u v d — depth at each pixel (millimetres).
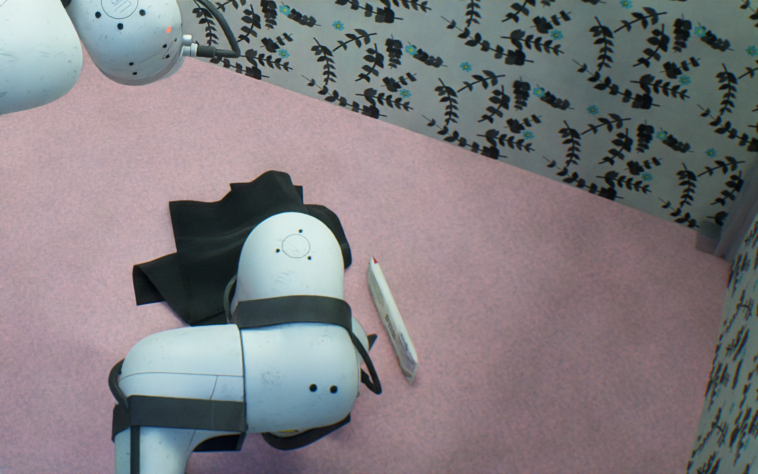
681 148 1147
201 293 1221
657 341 1113
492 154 1319
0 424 1139
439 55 1264
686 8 1032
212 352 771
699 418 1032
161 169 1360
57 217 1323
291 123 1393
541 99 1222
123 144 1393
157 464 736
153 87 1456
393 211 1284
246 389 759
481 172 1310
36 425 1136
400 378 1131
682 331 1116
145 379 767
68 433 1126
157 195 1333
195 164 1361
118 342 1198
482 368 1126
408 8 1243
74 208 1330
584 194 1269
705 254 1182
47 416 1142
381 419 1100
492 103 1267
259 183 1302
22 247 1297
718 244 1164
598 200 1261
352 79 1363
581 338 1133
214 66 1474
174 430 753
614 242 1215
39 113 1441
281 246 813
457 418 1089
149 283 1246
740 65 1031
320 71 1382
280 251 811
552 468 1031
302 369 759
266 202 1278
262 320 784
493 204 1275
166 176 1352
